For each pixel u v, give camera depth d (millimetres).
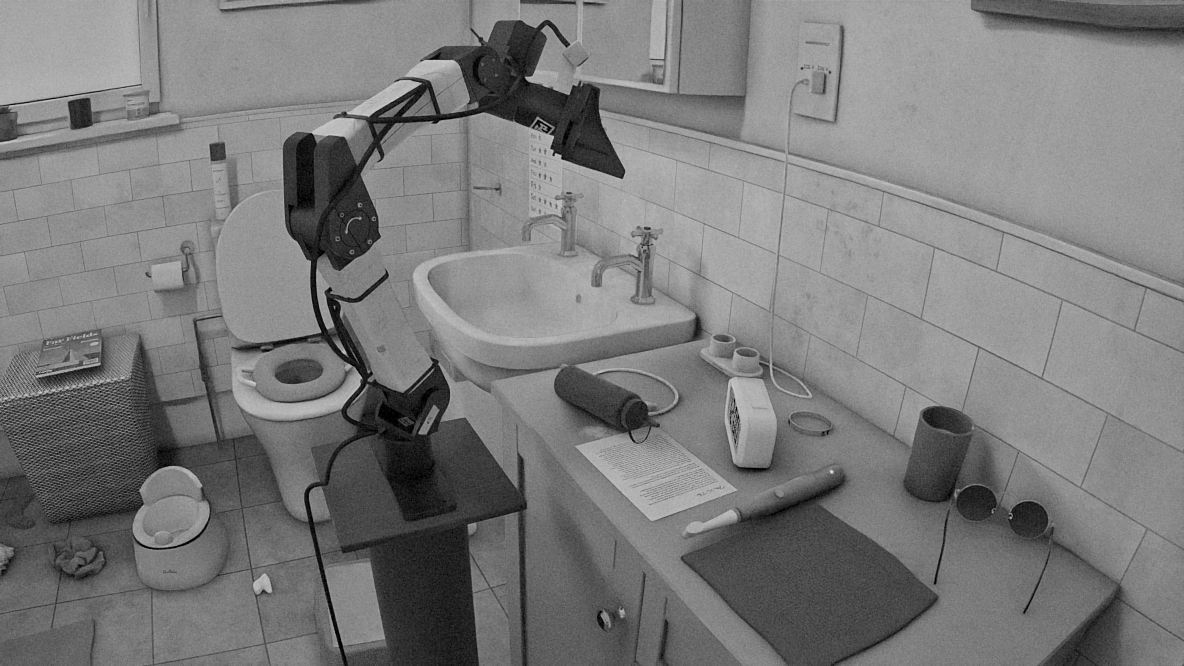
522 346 1201
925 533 759
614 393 946
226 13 1879
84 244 1899
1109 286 633
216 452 2304
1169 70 543
